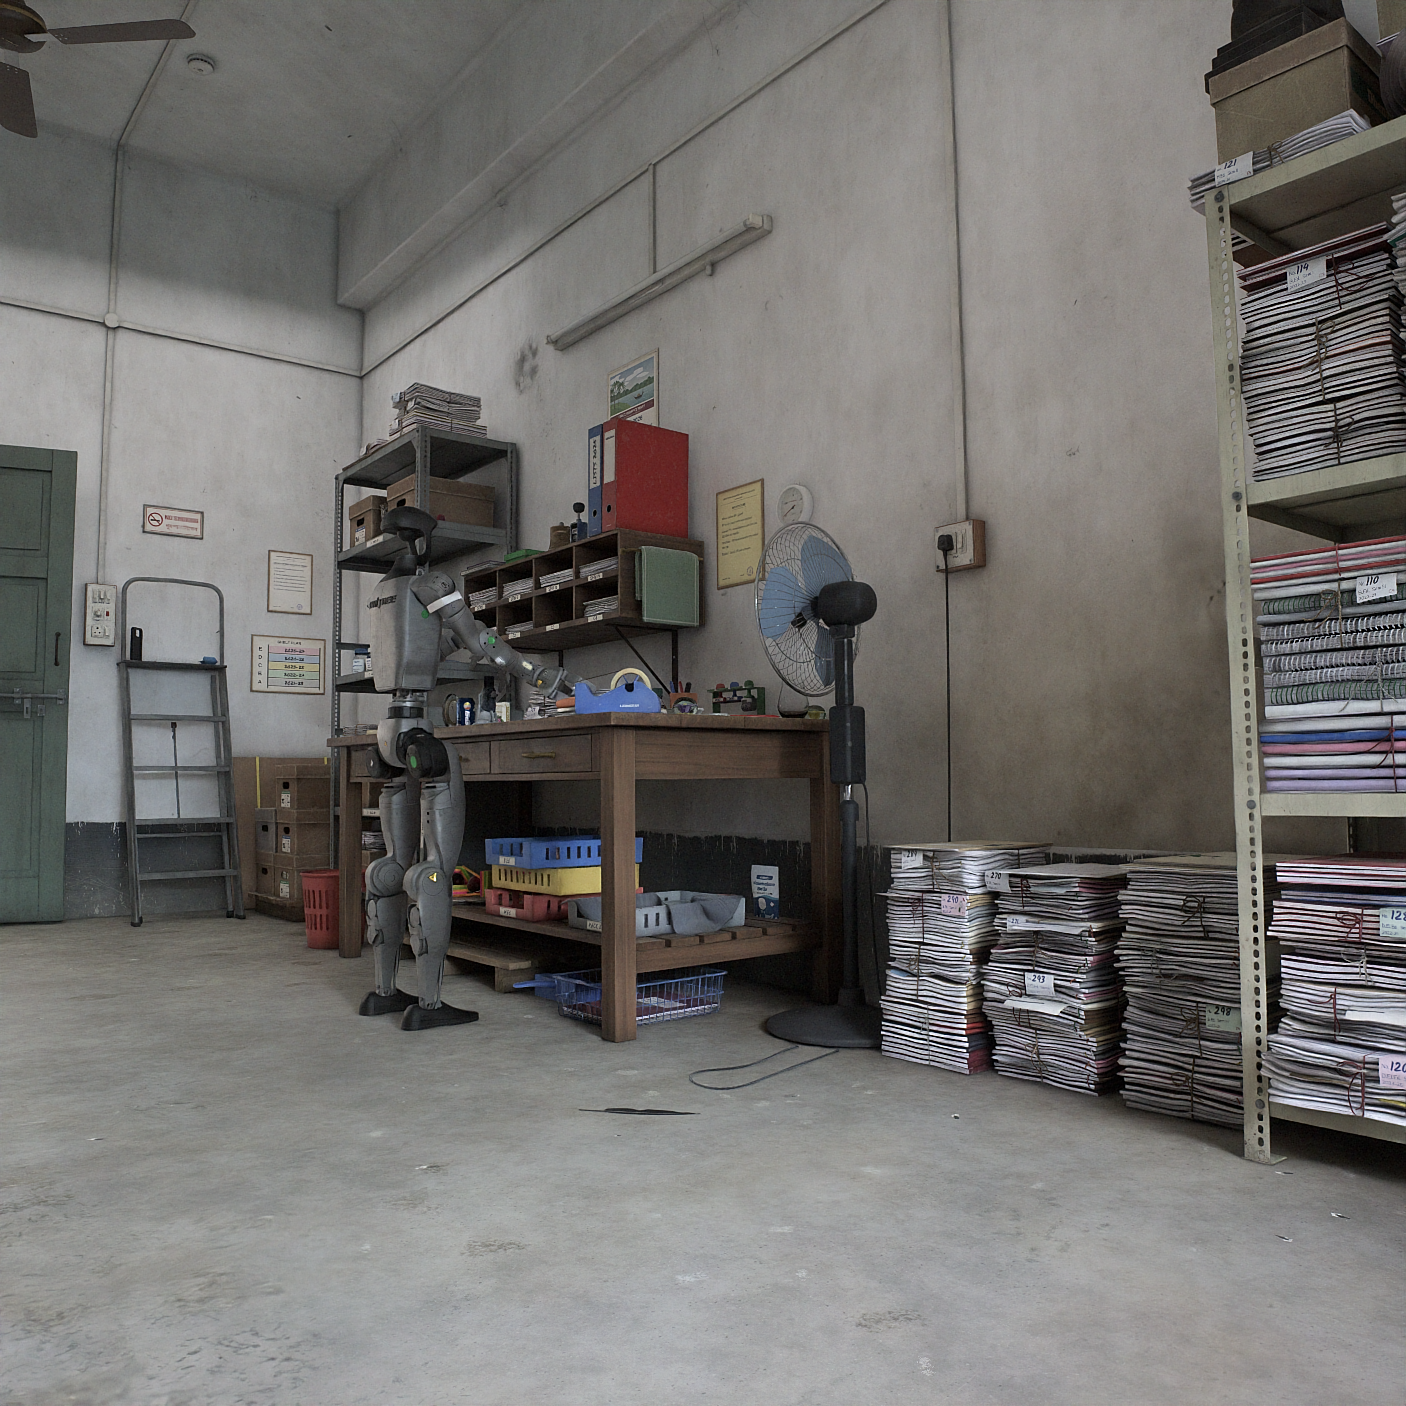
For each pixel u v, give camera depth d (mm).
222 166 5562
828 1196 1625
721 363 3652
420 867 2802
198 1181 1690
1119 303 2537
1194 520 2383
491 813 4408
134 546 5294
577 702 2698
